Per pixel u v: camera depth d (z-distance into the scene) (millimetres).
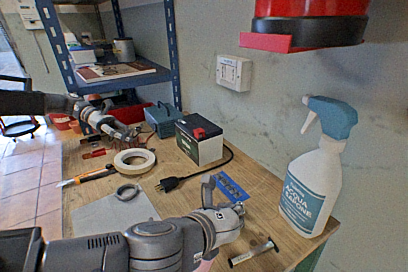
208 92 773
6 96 535
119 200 505
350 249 447
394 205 352
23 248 162
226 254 389
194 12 705
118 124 726
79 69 1020
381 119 334
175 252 208
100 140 761
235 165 621
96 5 2242
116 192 511
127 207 488
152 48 1162
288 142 512
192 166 620
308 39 245
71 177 585
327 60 379
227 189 532
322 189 346
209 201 335
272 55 480
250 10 498
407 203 335
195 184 553
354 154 385
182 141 663
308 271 511
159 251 197
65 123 2389
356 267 447
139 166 584
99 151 688
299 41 249
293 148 504
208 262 374
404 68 293
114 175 590
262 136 587
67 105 698
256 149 626
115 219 458
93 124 671
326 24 234
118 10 1530
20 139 2268
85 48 1146
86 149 710
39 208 1434
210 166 619
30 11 2022
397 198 345
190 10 723
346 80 362
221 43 627
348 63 352
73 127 2295
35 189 1596
